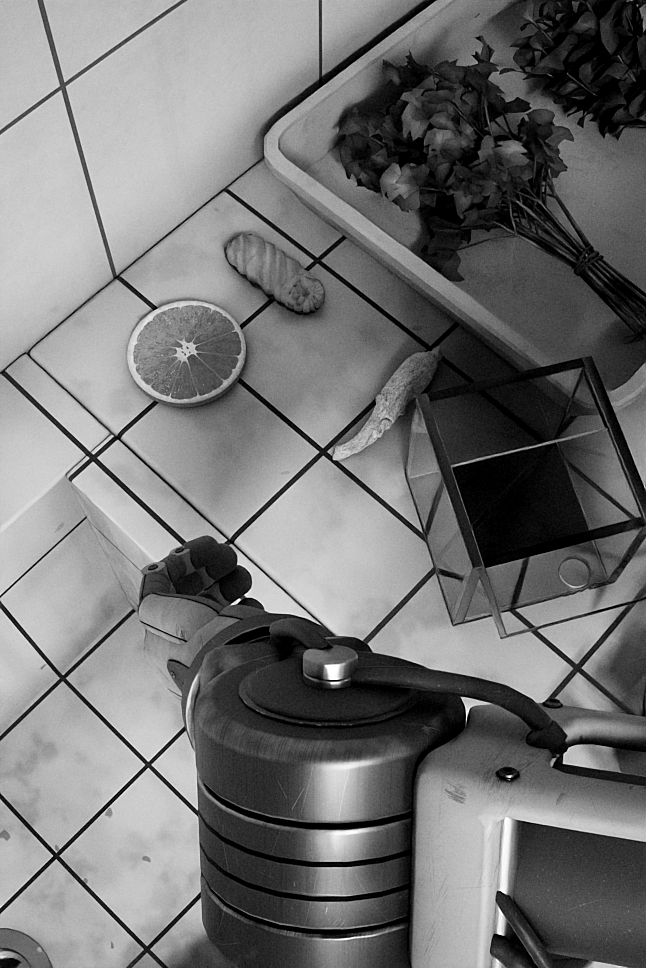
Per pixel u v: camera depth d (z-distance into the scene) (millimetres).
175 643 459
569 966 627
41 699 900
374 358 735
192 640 443
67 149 635
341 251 770
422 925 298
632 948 278
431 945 296
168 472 700
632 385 673
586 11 766
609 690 647
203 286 756
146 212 741
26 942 819
